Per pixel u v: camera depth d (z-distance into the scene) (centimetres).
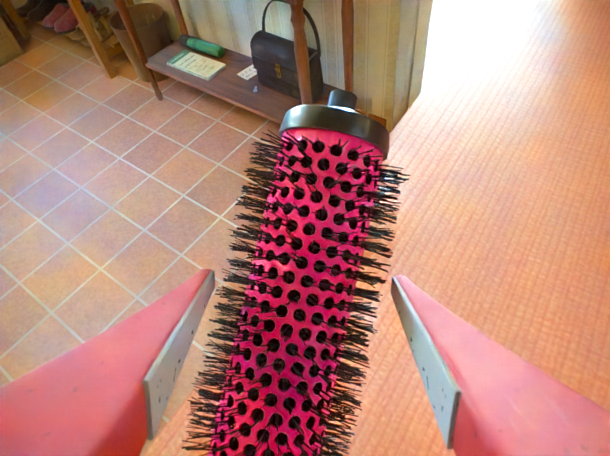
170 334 10.8
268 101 168.5
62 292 147.6
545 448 7.3
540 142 42.7
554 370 29.6
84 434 7.2
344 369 15.1
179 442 29.0
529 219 37.3
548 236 36.1
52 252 158.6
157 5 207.7
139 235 159.7
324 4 155.1
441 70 51.3
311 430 13.8
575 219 36.8
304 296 14.1
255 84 176.1
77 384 8.5
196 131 193.0
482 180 40.4
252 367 14.2
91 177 181.2
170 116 201.4
